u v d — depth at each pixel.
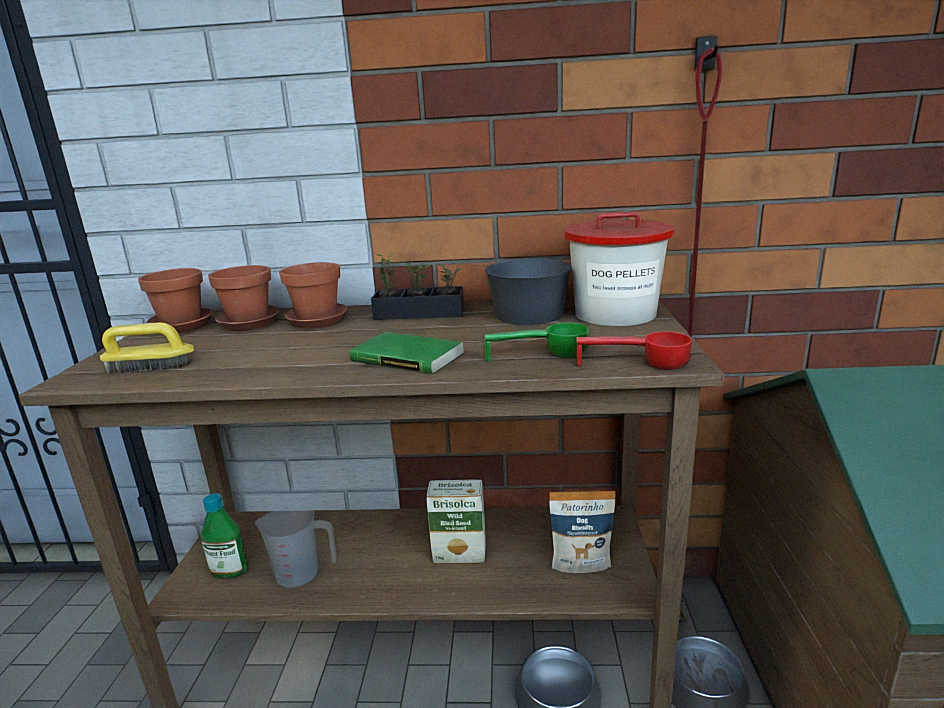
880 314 1.434
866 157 1.310
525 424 1.583
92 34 1.303
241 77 1.315
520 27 1.253
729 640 1.522
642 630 1.567
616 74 1.276
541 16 1.244
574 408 1.039
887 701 0.897
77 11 1.283
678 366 0.991
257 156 1.372
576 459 1.613
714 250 1.403
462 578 1.352
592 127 1.316
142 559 1.946
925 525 0.886
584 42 1.257
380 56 1.286
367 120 1.333
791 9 1.218
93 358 1.212
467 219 1.401
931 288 1.406
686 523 1.099
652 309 1.237
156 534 1.774
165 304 1.323
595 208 1.383
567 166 1.349
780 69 1.258
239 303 1.315
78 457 1.112
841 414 1.013
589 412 1.040
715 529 1.671
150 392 1.033
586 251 1.193
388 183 1.379
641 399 1.027
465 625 1.614
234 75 1.313
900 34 1.225
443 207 1.393
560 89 1.297
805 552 1.139
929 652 0.859
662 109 1.301
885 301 1.421
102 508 1.151
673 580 1.147
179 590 1.365
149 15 1.279
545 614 1.244
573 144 1.330
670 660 1.220
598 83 1.284
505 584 1.327
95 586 1.838
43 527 2.019
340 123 1.339
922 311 1.425
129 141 1.376
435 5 1.246
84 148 1.385
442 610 1.266
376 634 1.602
